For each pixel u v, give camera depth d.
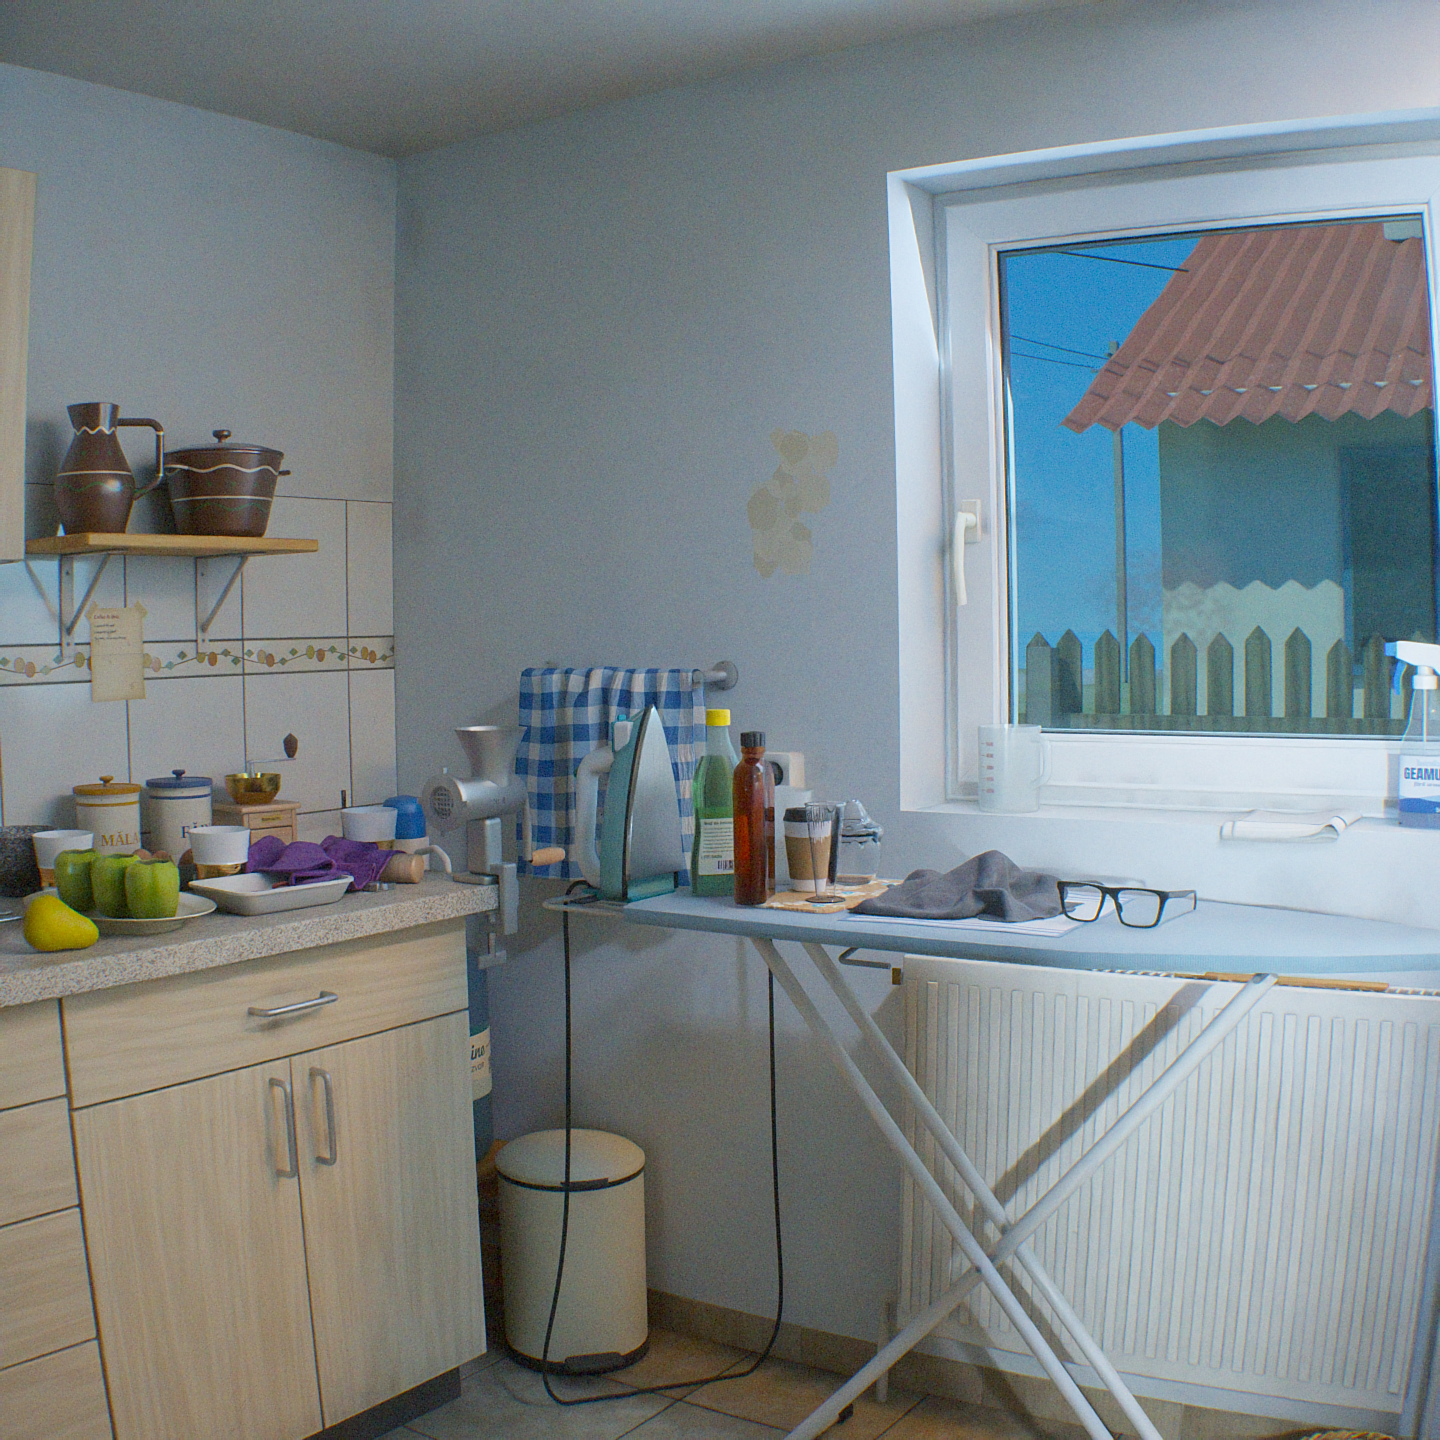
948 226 2.474
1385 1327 1.910
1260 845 2.099
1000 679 2.478
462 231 2.872
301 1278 2.069
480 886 2.329
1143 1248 2.116
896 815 2.420
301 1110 2.081
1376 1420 1.994
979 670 2.483
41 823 2.358
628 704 2.581
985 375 2.453
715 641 2.593
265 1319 2.012
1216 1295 2.052
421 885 2.339
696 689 2.550
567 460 2.750
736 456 2.555
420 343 2.940
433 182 2.911
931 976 2.297
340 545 2.884
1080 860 2.253
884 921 1.901
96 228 2.405
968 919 1.897
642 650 2.676
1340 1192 1.952
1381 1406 1.909
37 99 2.287
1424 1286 1.926
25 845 2.162
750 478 2.542
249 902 2.053
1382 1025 1.917
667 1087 2.685
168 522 2.559
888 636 2.416
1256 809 2.235
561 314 2.746
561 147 2.734
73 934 1.796
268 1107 2.033
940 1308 2.007
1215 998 2.053
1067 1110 2.180
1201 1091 2.066
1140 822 2.199
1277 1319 2.000
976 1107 2.260
